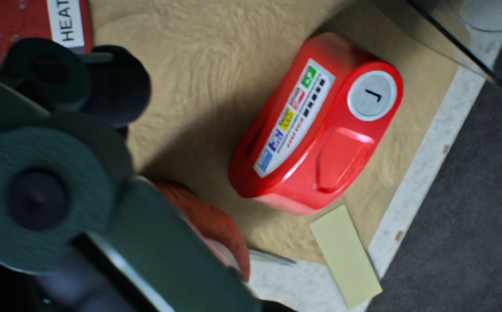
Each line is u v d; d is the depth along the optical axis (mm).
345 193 424
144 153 374
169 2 349
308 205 359
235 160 383
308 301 446
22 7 327
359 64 323
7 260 73
